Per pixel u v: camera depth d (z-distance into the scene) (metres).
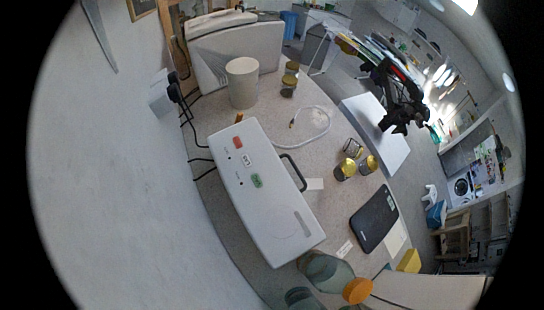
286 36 2.489
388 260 0.331
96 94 0.051
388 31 1.964
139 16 0.100
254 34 0.405
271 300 0.279
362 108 0.676
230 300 0.159
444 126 1.692
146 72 0.218
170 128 0.357
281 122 0.524
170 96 0.263
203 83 0.482
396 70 0.437
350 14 2.561
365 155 0.505
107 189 0.062
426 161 1.698
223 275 0.220
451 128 1.465
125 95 0.126
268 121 0.521
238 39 0.396
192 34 0.286
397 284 0.175
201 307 0.087
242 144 0.388
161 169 0.221
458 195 1.101
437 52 0.917
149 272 0.063
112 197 0.067
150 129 0.217
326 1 2.053
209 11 0.823
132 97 0.151
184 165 0.381
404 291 0.127
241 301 0.186
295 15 2.006
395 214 0.396
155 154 0.214
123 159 0.107
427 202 1.362
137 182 0.127
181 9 1.146
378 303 0.160
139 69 0.176
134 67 0.151
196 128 0.487
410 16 0.948
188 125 0.489
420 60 1.629
